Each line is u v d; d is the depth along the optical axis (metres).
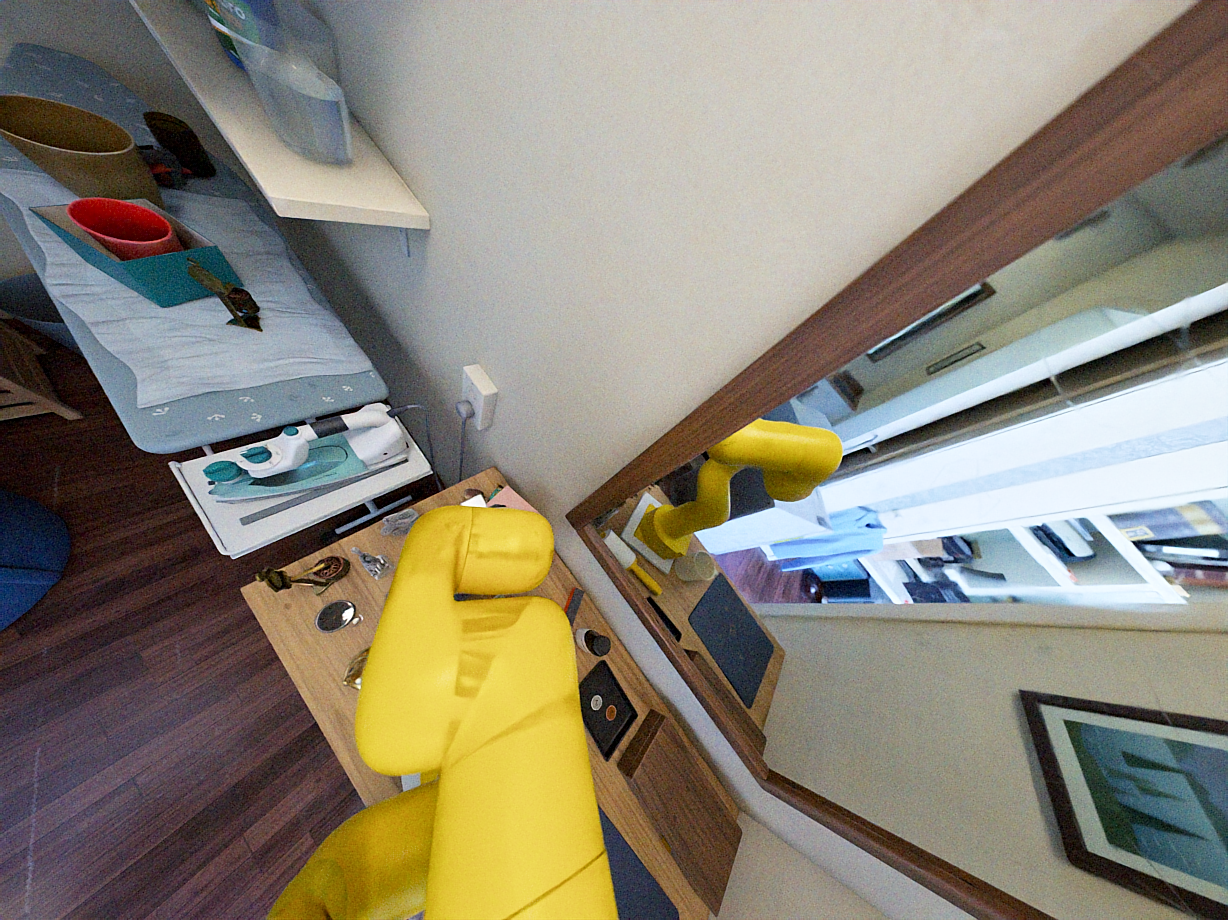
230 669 0.910
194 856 0.756
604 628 0.672
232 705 0.883
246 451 0.446
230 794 0.818
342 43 0.373
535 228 0.292
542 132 0.240
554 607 0.209
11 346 0.913
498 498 0.494
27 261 0.914
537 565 0.239
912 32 0.115
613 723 0.592
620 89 0.190
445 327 0.556
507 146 0.271
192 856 0.755
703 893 0.495
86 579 0.861
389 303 0.726
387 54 0.325
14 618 0.772
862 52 0.124
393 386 1.180
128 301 0.546
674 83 0.170
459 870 0.111
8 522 0.750
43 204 0.550
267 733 0.891
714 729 0.542
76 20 0.699
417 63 0.301
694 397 0.255
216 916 0.736
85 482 0.939
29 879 0.658
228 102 0.336
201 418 0.523
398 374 1.018
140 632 0.865
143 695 0.822
